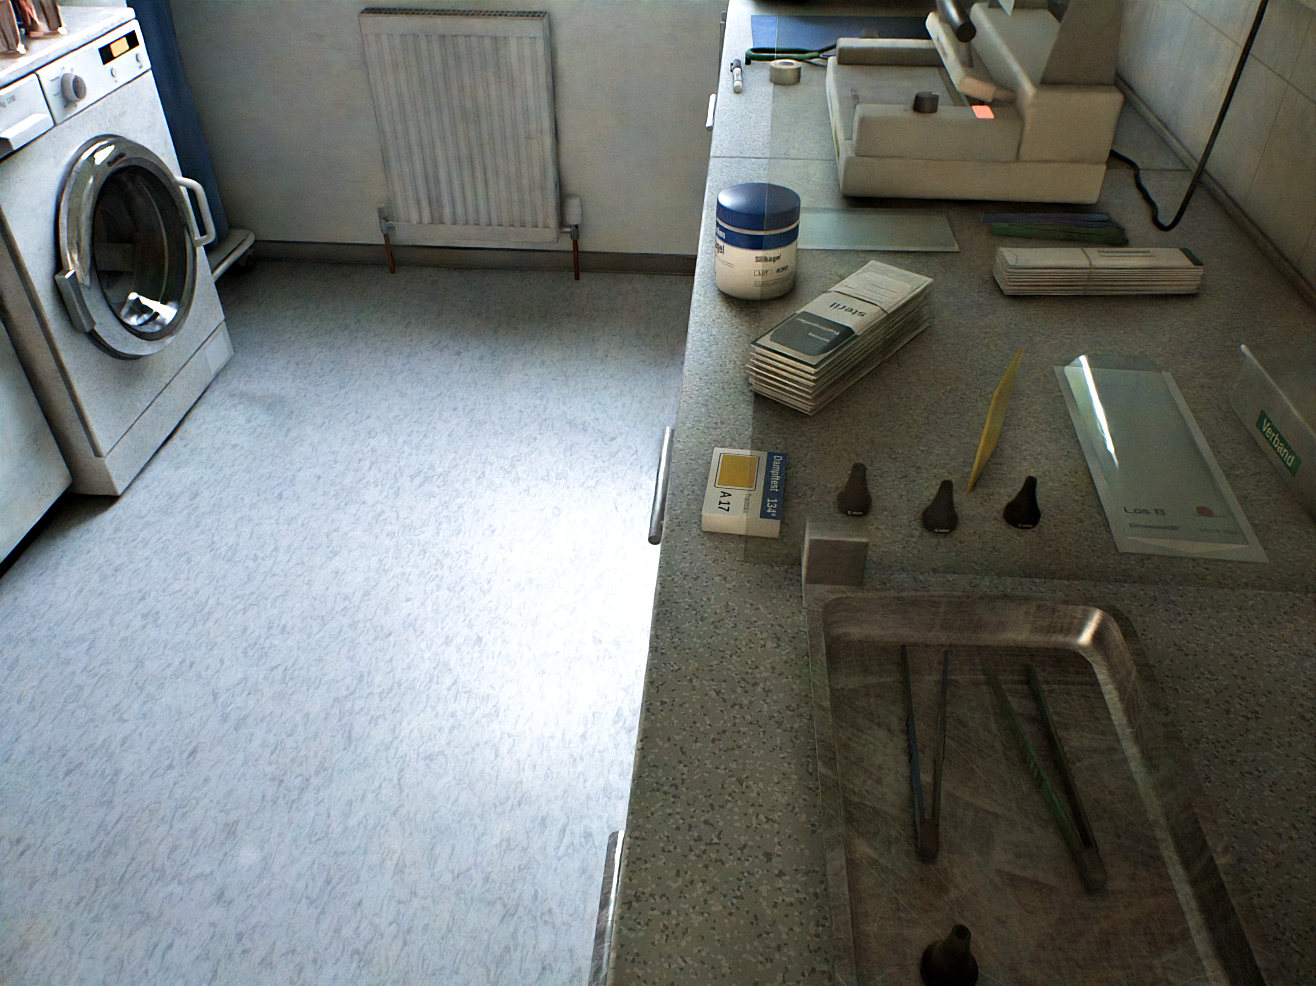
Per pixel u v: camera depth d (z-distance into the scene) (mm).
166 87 2608
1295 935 494
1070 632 641
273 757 1671
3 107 1781
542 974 1389
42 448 2021
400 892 1484
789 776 566
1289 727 593
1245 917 469
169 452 2340
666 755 577
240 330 2787
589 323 2820
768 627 656
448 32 2592
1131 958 483
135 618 1921
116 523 2141
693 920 499
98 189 1985
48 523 2140
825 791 523
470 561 2048
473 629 1900
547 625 1908
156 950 1415
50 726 1721
